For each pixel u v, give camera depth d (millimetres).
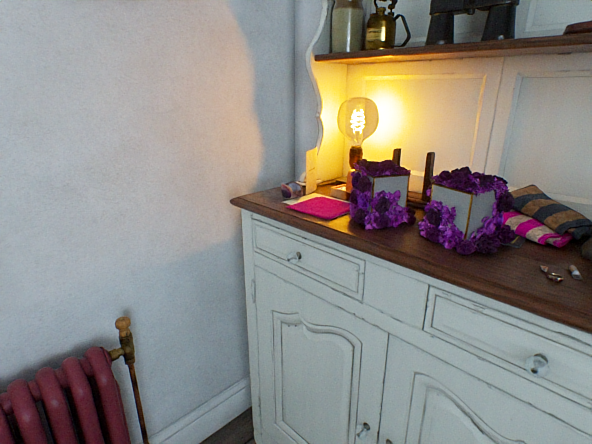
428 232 712
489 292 562
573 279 577
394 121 1062
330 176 1196
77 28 846
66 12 824
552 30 754
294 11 1264
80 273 981
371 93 1093
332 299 846
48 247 913
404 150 1062
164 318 1199
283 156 1392
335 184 1114
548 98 792
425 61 950
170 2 974
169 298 1193
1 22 753
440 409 709
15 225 854
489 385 622
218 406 1450
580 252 673
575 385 524
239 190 1286
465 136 933
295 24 1275
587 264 627
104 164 957
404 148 1060
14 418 930
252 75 1208
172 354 1256
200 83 1088
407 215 795
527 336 557
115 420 950
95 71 892
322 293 866
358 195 794
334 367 906
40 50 808
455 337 647
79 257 970
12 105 798
